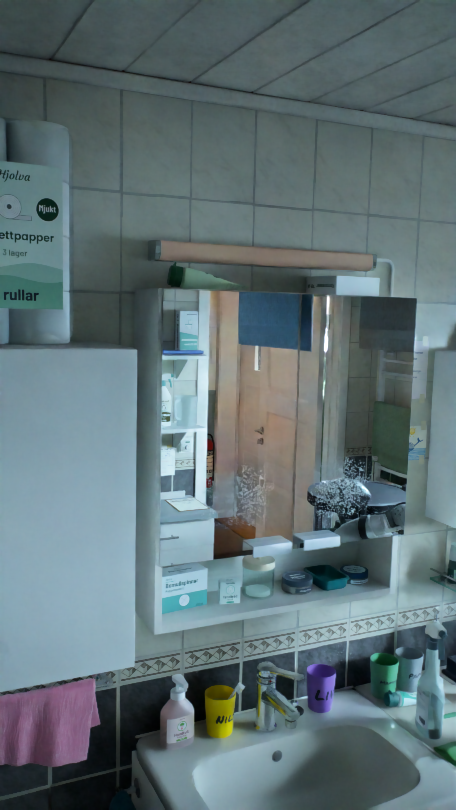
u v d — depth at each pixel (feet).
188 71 4.886
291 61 4.641
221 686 5.747
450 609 6.797
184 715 5.597
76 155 4.874
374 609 6.420
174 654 5.646
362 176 5.819
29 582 4.263
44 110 4.756
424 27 4.033
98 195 4.966
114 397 4.339
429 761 5.364
